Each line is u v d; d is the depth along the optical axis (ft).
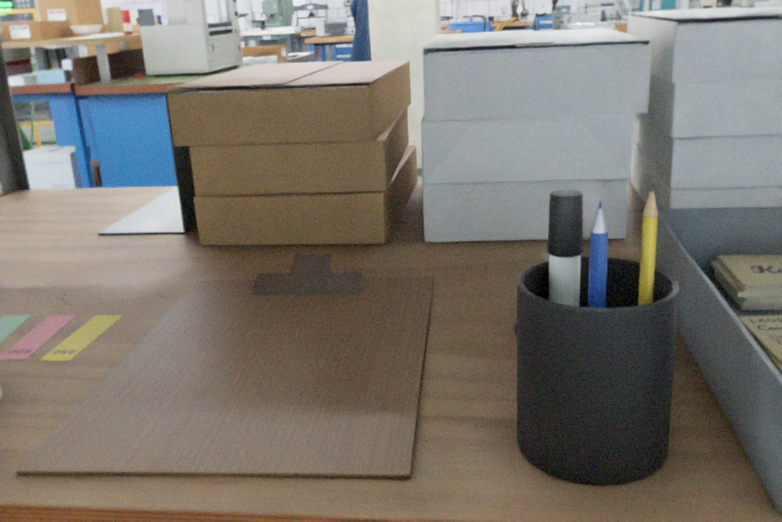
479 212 2.719
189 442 1.540
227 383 1.777
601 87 2.512
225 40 14.907
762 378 1.321
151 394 1.744
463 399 1.671
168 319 2.170
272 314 2.167
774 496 1.267
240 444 1.524
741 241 2.240
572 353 1.285
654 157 2.904
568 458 1.349
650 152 2.990
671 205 2.613
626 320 1.249
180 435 1.568
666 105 2.585
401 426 1.558
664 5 16.406
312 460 1.457
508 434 1.528
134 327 2.153
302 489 1.387
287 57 17.566
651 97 2.822
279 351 1.930
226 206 2.812
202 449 1.513
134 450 1.522
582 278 1.505
